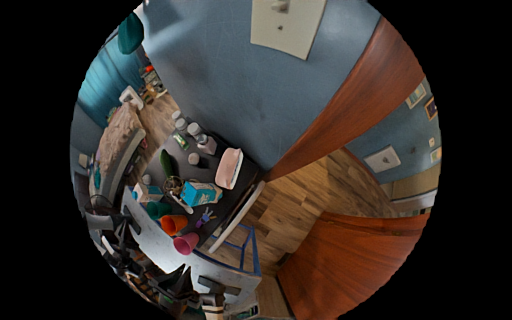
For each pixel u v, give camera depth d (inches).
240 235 39.65
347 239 19.23
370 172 49.57
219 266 10.55
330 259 18.32
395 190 42.70
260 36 3.05
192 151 17.57
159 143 52.25
